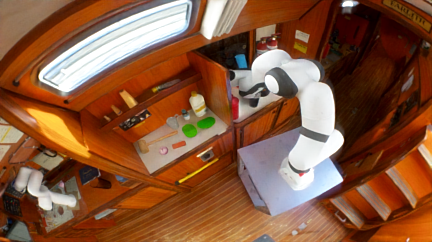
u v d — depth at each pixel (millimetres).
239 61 1160
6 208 369
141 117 947
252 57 1264
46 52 202
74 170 1018
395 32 2139
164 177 1027
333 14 681
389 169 751
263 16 687
